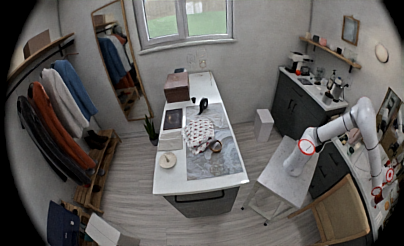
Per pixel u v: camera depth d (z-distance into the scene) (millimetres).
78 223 550
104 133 1693
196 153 704
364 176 497
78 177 798
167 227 1063
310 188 1117
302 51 1461
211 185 583
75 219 540
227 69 1544
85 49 1055
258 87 1752
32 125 376
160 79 1503
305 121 1250
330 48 924
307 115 1209
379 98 518
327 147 920
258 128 1742
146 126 1715
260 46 1401
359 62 690
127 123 1822
